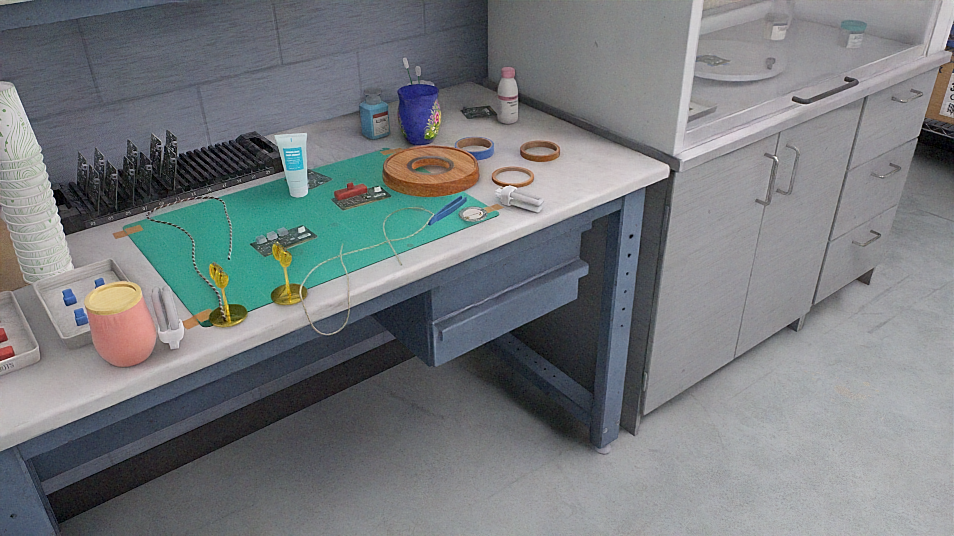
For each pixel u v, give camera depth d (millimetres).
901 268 2966
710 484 2080
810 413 2305
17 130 1222
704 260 2027
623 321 1946
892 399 2353
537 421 2288
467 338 1701
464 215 1531
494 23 2115
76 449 1901
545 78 2025
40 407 1088
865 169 2402
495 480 2099
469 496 2054
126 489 2073
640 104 1797
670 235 1879
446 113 2009
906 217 3301
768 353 2543
